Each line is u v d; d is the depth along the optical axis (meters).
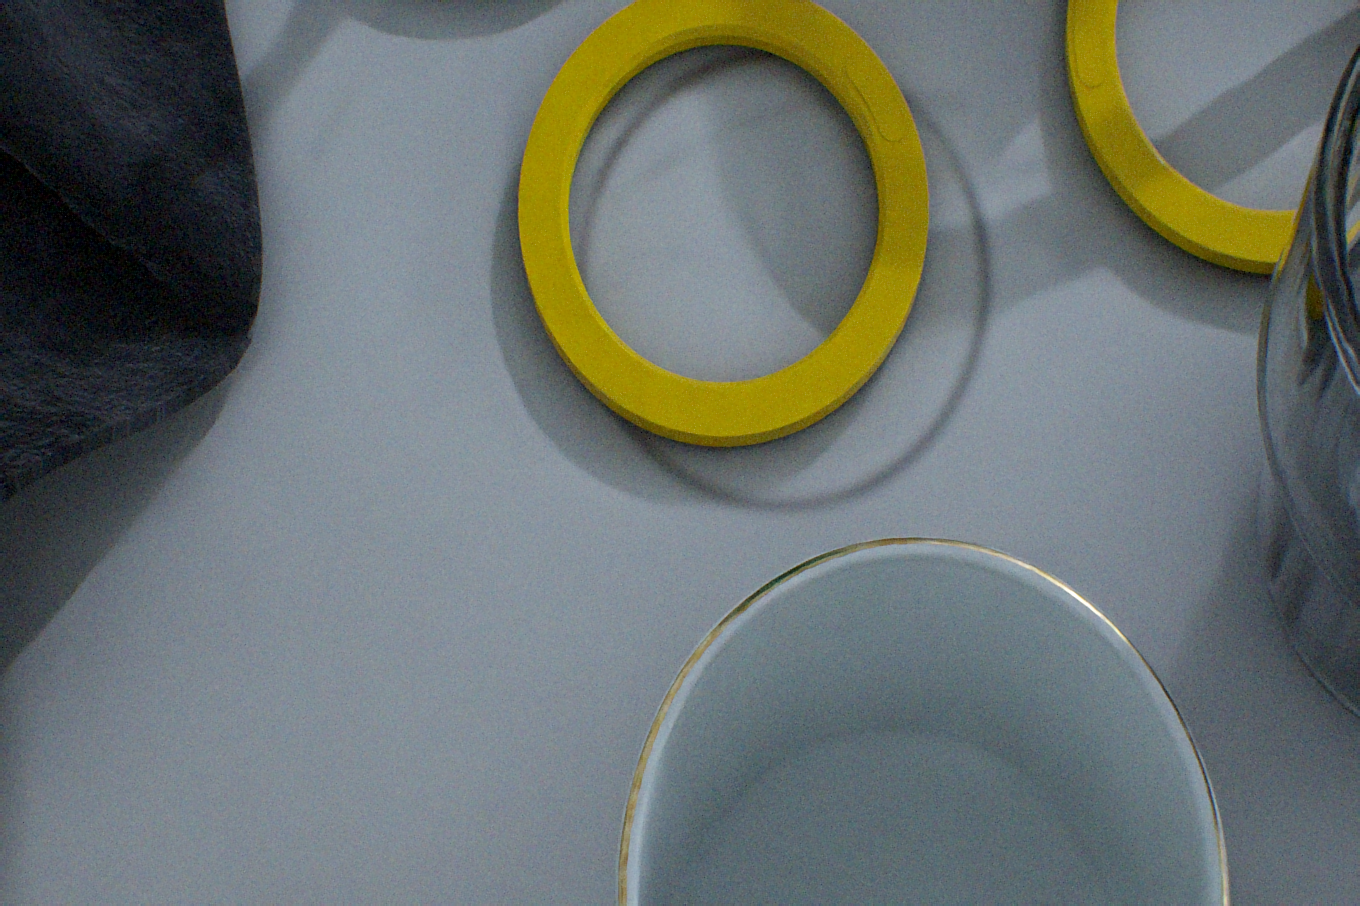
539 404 0.609
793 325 0.613
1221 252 0.609
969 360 0.611
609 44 0.622
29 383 0.592
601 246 0.617
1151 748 0.512
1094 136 0.616
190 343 0.606
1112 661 0.507
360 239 0.618
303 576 0.600
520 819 0.588
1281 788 0.588
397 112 0.625
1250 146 0.622
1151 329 0.612
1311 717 0.591
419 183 0.621
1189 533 0.601
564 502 0.604
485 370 0.611
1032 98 0.625
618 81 0.621
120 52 0.618
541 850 0.586
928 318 0.613
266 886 0.585
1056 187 0.620
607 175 0.621
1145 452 0.605
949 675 0.551
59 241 0.610
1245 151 0.622
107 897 0.584
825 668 0.544
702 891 0.575
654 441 0.607
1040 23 0.629
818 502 0.603
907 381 0.610
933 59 0.627
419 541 0.602
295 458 0.607
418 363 0.611
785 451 0.606
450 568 0.601
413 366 0.611
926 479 0.604
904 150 0.615
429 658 0.596
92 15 0.621
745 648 0.514
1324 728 0.591
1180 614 0.597
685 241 0.618
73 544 0.602
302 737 0.592
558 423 0.608
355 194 0.621
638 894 0.497
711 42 0.625
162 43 0.622
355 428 0.608
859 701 0.563
